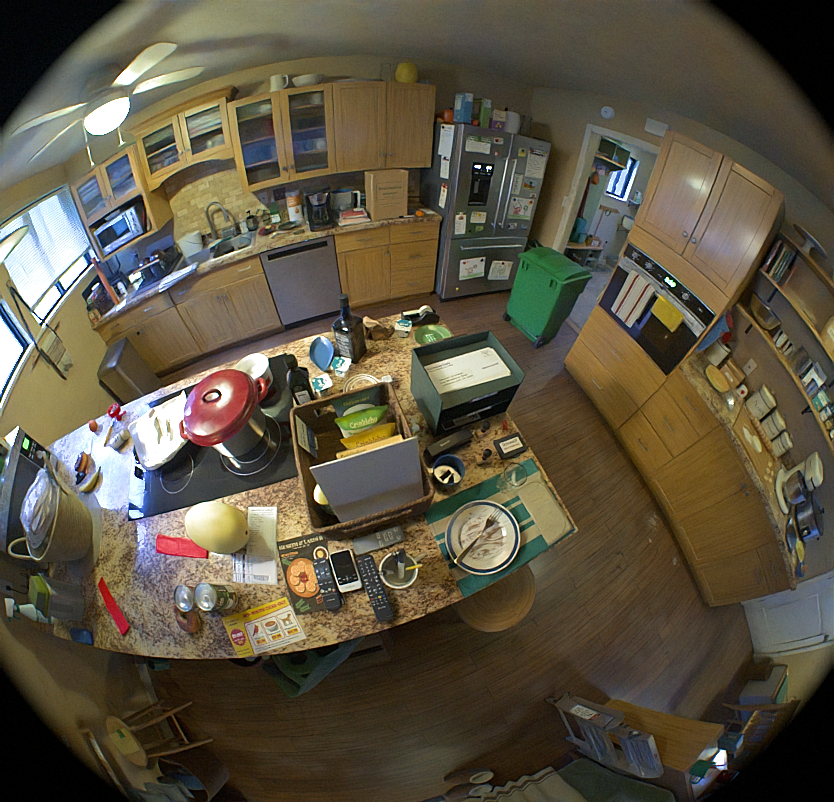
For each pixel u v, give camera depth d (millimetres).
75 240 859
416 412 908
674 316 1111
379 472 569
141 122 571
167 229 1546
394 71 1245
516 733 726
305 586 575
